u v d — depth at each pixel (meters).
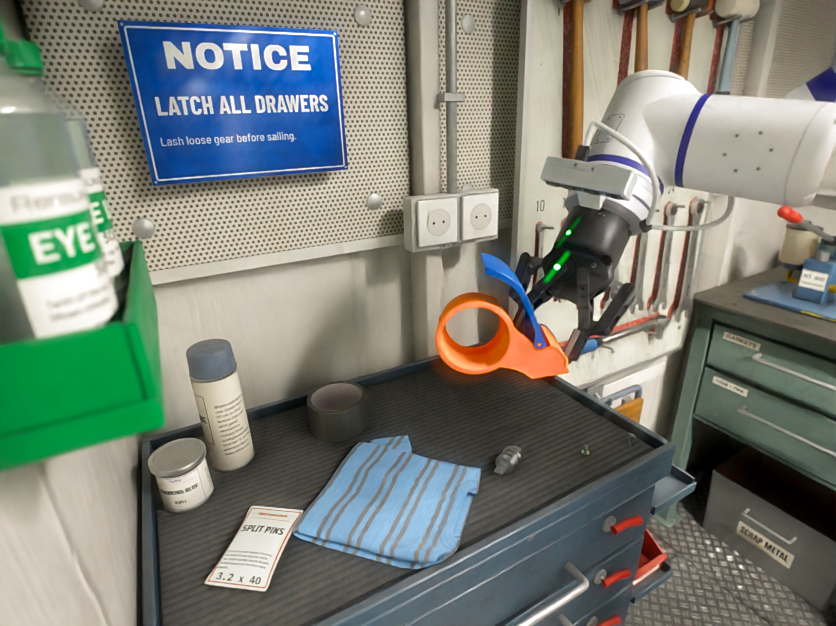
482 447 0.746
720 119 0.459
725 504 1.592
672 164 0.497
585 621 0.755
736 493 1.545
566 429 0.784
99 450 0.509
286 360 0.926
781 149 0.428
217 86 0.661
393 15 0.788
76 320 0.249
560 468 0.696
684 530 1.695
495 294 1.140
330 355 0.971
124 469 0.615
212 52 0.645
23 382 0.218
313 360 0.955
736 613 1.396
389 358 1.046
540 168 0.953
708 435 1.997
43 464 0.337
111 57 0.625
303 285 0.894
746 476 1.773
